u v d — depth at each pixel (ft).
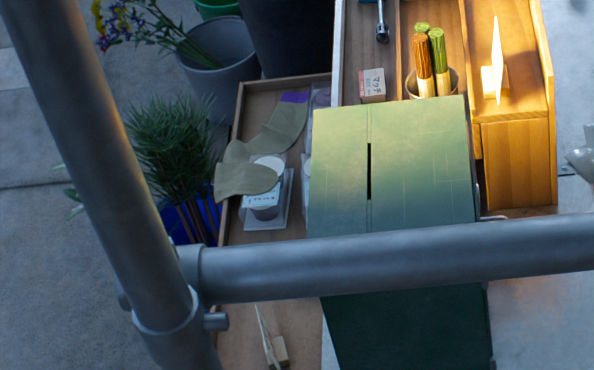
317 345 5.089
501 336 4.023
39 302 8.033
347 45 5.250
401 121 3.701
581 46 5.186
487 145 4.219
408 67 4.721
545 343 3.980
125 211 2.414
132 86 9.818
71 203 8.786
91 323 7.841
